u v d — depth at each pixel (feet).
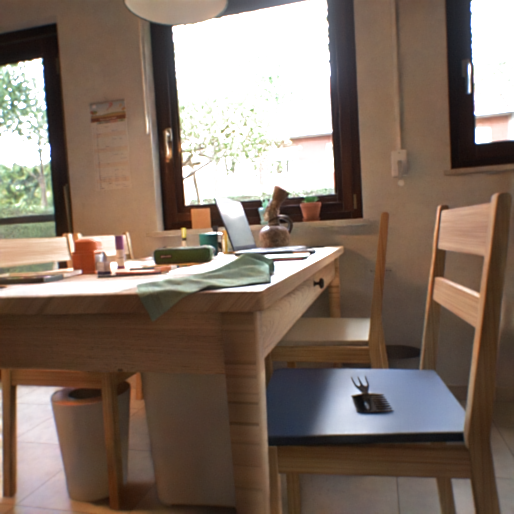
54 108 8.781
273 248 6.234
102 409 4.770
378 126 7.106
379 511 4.404
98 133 8.342
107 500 4.859
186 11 5.484
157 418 4.579
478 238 2.818
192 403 4.501
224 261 4.853
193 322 2.472
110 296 2.443
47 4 8.464
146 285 2.522
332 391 3.507
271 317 2.904
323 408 3.185
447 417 2.926
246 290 2.259
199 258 4.760
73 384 4.746
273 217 6.917
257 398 2.351
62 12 8.395
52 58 8.724
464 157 6.999
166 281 2.590
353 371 3.964
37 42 8.786
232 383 2.380
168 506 4.683
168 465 4.608
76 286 2.975
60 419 4.768
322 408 3.186
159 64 8.148
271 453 2.802
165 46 8.108
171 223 8.347
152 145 8.153
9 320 2.781
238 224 6.202
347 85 7.347
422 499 4.558
